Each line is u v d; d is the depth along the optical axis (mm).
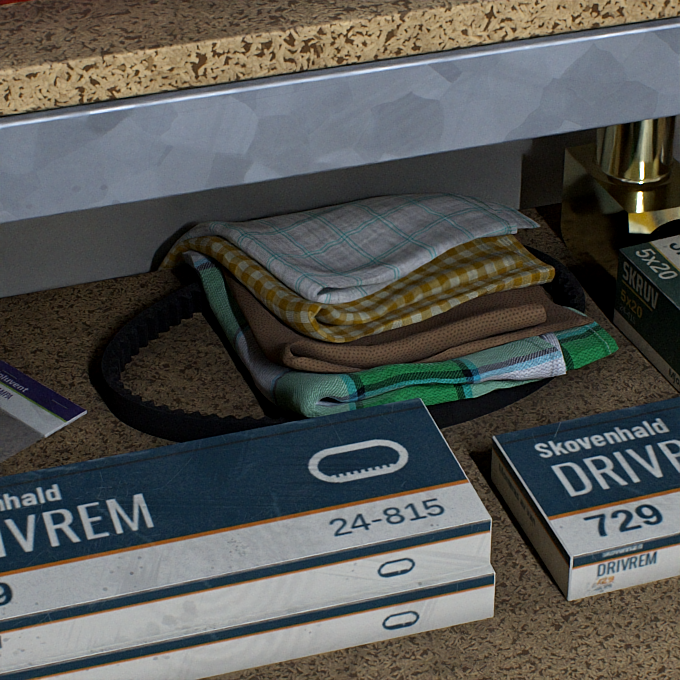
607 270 1155
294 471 934
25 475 933
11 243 1171
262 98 633
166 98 624
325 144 650
